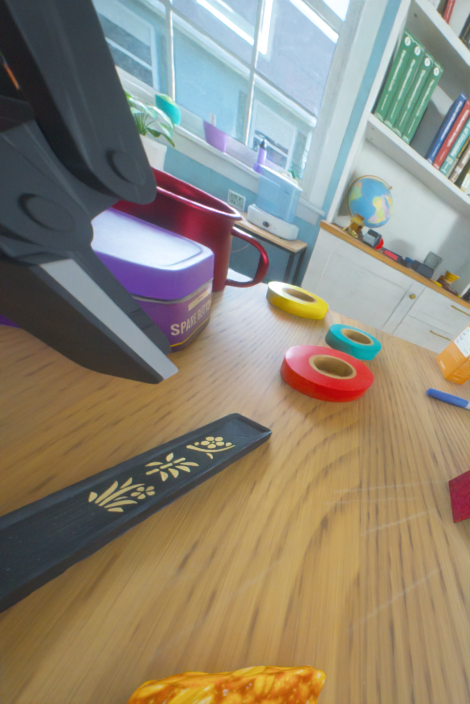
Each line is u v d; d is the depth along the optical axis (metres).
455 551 0.129
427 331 1.457
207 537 0.086
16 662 0.054
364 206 1.063
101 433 0.095
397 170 1.128
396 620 0.093
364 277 1.163
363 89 0.945
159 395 0.118
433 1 0.696
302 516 0.106
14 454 0.079
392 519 0.126
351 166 0.956
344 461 0.141
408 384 0.263
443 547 0.127
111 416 0.101
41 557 0.061
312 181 1.189
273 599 0.081
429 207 1.256
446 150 0.949
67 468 0.082
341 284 1.176
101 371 0.064
